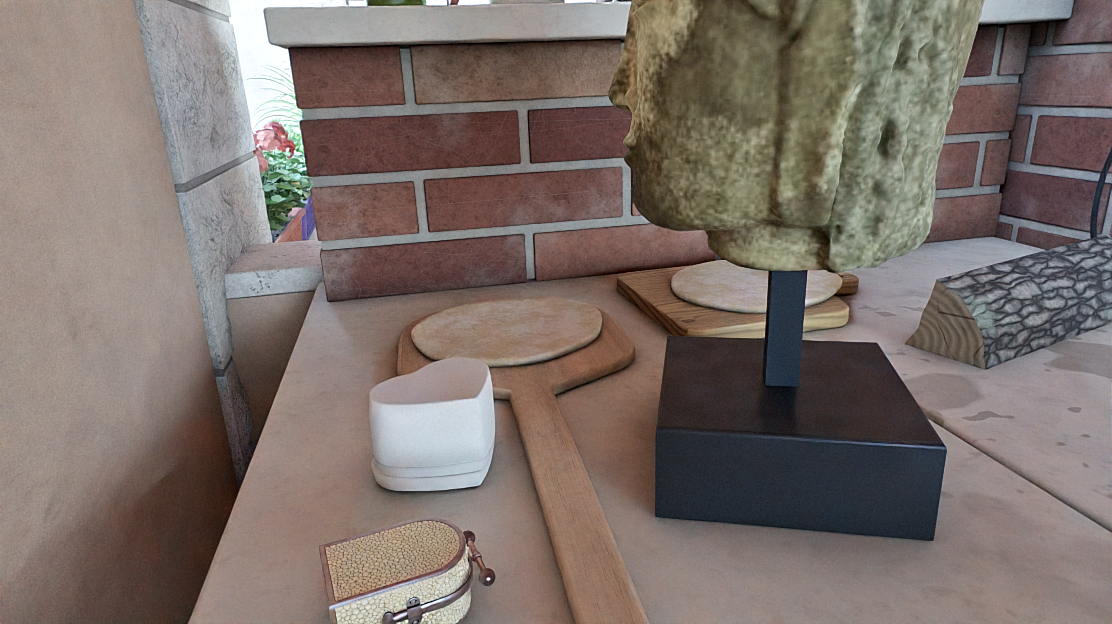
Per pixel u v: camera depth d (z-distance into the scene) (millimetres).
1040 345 631
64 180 554
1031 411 523
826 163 327
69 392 526
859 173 331
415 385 454
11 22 505
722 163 352
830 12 301
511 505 432
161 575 659
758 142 339
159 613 647
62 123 562
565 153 860
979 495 425
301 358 679
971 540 386
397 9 720
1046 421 508
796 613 339
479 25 742
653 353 657
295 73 769
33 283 493
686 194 372
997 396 548
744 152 345
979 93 958
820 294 724
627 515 417
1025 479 441
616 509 424
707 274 813
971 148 982
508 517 420
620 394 575
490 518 420
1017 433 493
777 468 388
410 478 442
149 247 714
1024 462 458
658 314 725
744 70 328
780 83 325
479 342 650
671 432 393
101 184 619
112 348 605
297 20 704
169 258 768
